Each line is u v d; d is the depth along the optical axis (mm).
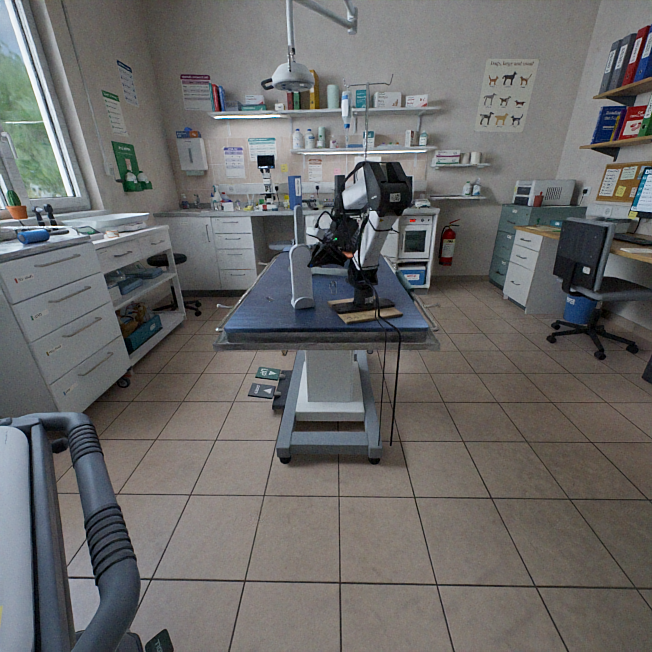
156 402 1836
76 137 2267
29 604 321
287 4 1275
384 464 1405
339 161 3435
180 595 968
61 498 1277
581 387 1900
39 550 372
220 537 1125
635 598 942
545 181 3036
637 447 1469
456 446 1493
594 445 1487
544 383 1943
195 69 3141
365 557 1057
